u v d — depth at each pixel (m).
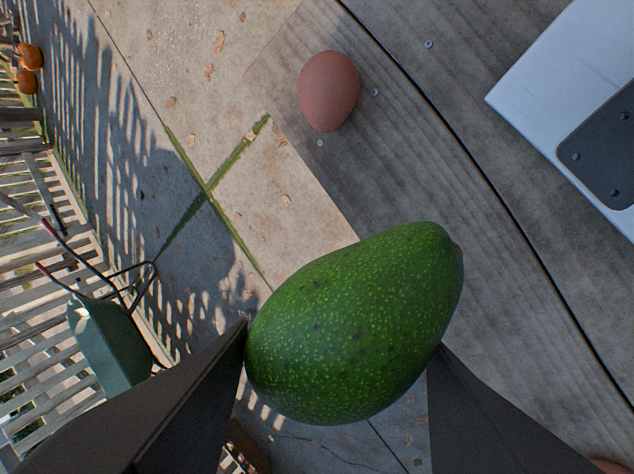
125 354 1.632
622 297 0.239
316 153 0.356
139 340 1.781
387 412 1.449
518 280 0.284
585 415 0.280
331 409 0.088
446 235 0.100
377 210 0.340
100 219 2.376
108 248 2.437
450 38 0.254
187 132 1.578
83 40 1.875
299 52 0.330
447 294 0.094
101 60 1.821
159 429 0.058
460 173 0.286
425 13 0.257
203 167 1.587
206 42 1.358
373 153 0.324
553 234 0.257
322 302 0.092
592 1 0.187
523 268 0.279
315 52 0.321
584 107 0.207
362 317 0.087
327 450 1.773
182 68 1.477
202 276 1.848
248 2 1.193
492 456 0.063
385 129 0.310
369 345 0.085
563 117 0.216
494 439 0.064
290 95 0.351
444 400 0.093
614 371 0.257
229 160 1.486
